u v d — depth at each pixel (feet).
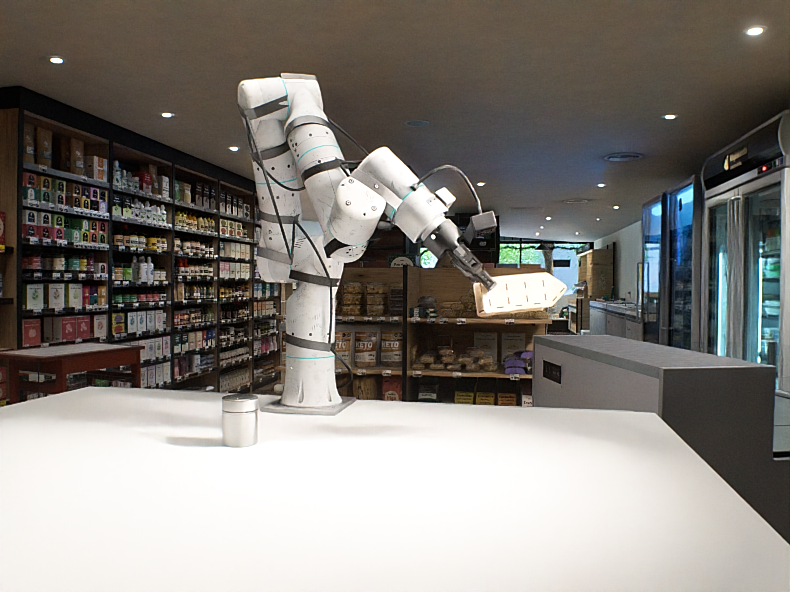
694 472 3.375
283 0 7.593
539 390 8.414
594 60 9.561
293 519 2.695
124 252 15.261
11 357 8.696
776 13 7.633
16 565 2.167
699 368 5.331
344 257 4.404
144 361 14.918
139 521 2.628
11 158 10.794
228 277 19.638
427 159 17.598
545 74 10.270
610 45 8.929
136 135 14.402
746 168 11.424
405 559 2.309
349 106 12.308
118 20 8.113
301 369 4.982
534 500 2.954
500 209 29.341
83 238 12.675
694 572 2.178
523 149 16.131
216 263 18.805
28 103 10.957
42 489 2.993
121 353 9.849
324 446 3.923
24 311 10.995
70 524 2.568
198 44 9.017
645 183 21.218
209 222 18.420
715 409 5.358
